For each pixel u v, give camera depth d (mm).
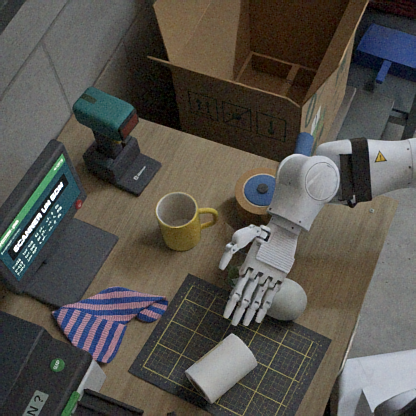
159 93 1732
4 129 1142
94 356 1085
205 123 1503
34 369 946
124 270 1159
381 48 2240
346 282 1145
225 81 1224
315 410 1052
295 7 1664
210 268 1159
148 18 1522
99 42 1348
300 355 1087
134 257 1169
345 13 1408
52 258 1154
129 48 1483
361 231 1187
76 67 1296
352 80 2190
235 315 1022
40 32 1145
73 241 1168
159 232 1190
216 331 1106
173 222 1192
